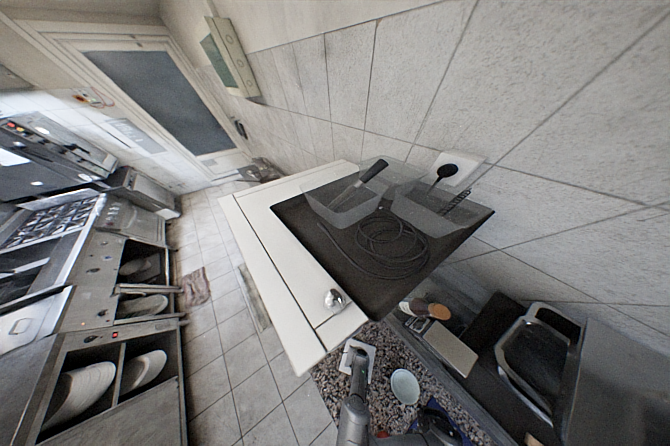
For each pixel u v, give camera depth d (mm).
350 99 458
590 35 168
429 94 307
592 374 224
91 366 851
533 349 297
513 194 308
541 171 259
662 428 190
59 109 1646
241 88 843
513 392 260
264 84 806
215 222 2377
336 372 661
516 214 326
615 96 178
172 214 2368
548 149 239
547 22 180
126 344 1025
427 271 244
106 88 1701
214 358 1237
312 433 965
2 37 1275
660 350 291
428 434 327
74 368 906
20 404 606
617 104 180
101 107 1774
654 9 141
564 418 200
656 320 270
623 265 258
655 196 198
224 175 3145
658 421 193
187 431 988
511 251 385
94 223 1396
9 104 1489
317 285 278
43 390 649
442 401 593
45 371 681
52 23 1328
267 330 1358
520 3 185
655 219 209
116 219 1576
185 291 1605
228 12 640
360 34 331
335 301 241
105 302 1045
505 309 422
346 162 636
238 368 1190
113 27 1475
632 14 148
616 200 222
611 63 169
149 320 1190
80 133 1830
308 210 386
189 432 985
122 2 1238
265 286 280
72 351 788
